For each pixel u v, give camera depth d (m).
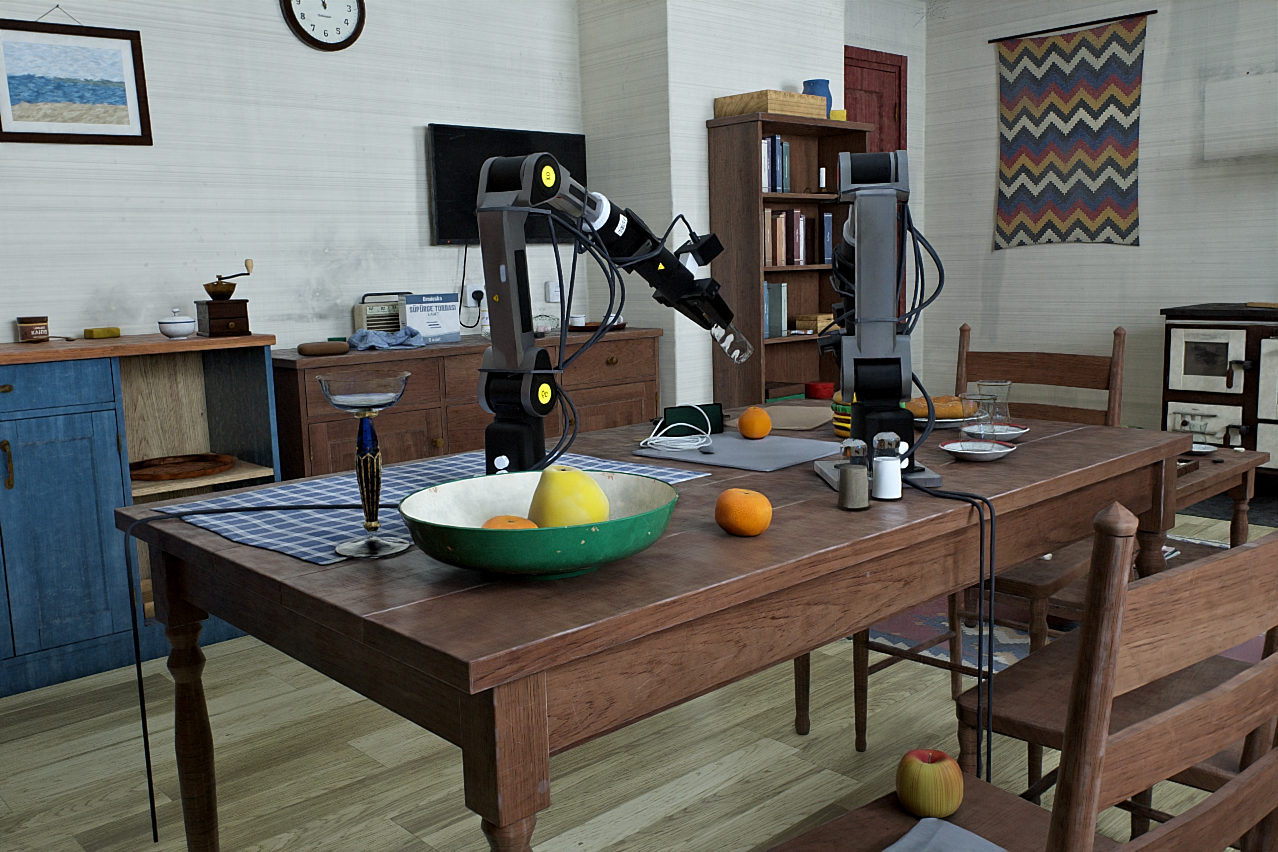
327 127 3.802
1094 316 5.643
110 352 2.905
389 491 1.542
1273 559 0.832
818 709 2.607
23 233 3.198
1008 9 5.784
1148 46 5.293
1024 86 5.755
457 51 4.128
